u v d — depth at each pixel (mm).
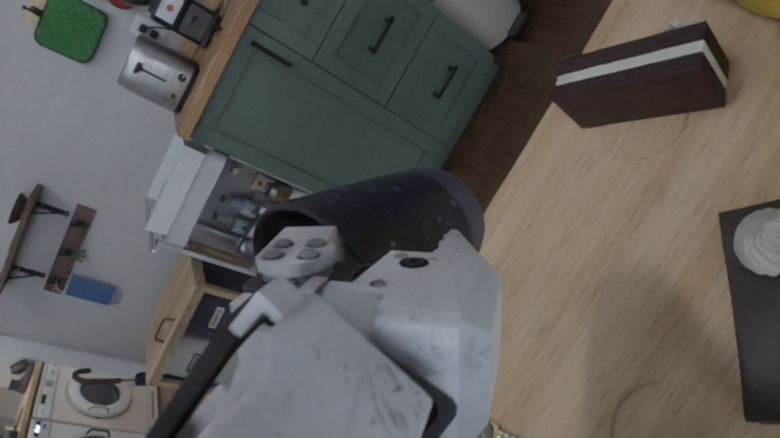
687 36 308
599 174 388
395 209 195
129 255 1833
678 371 289
